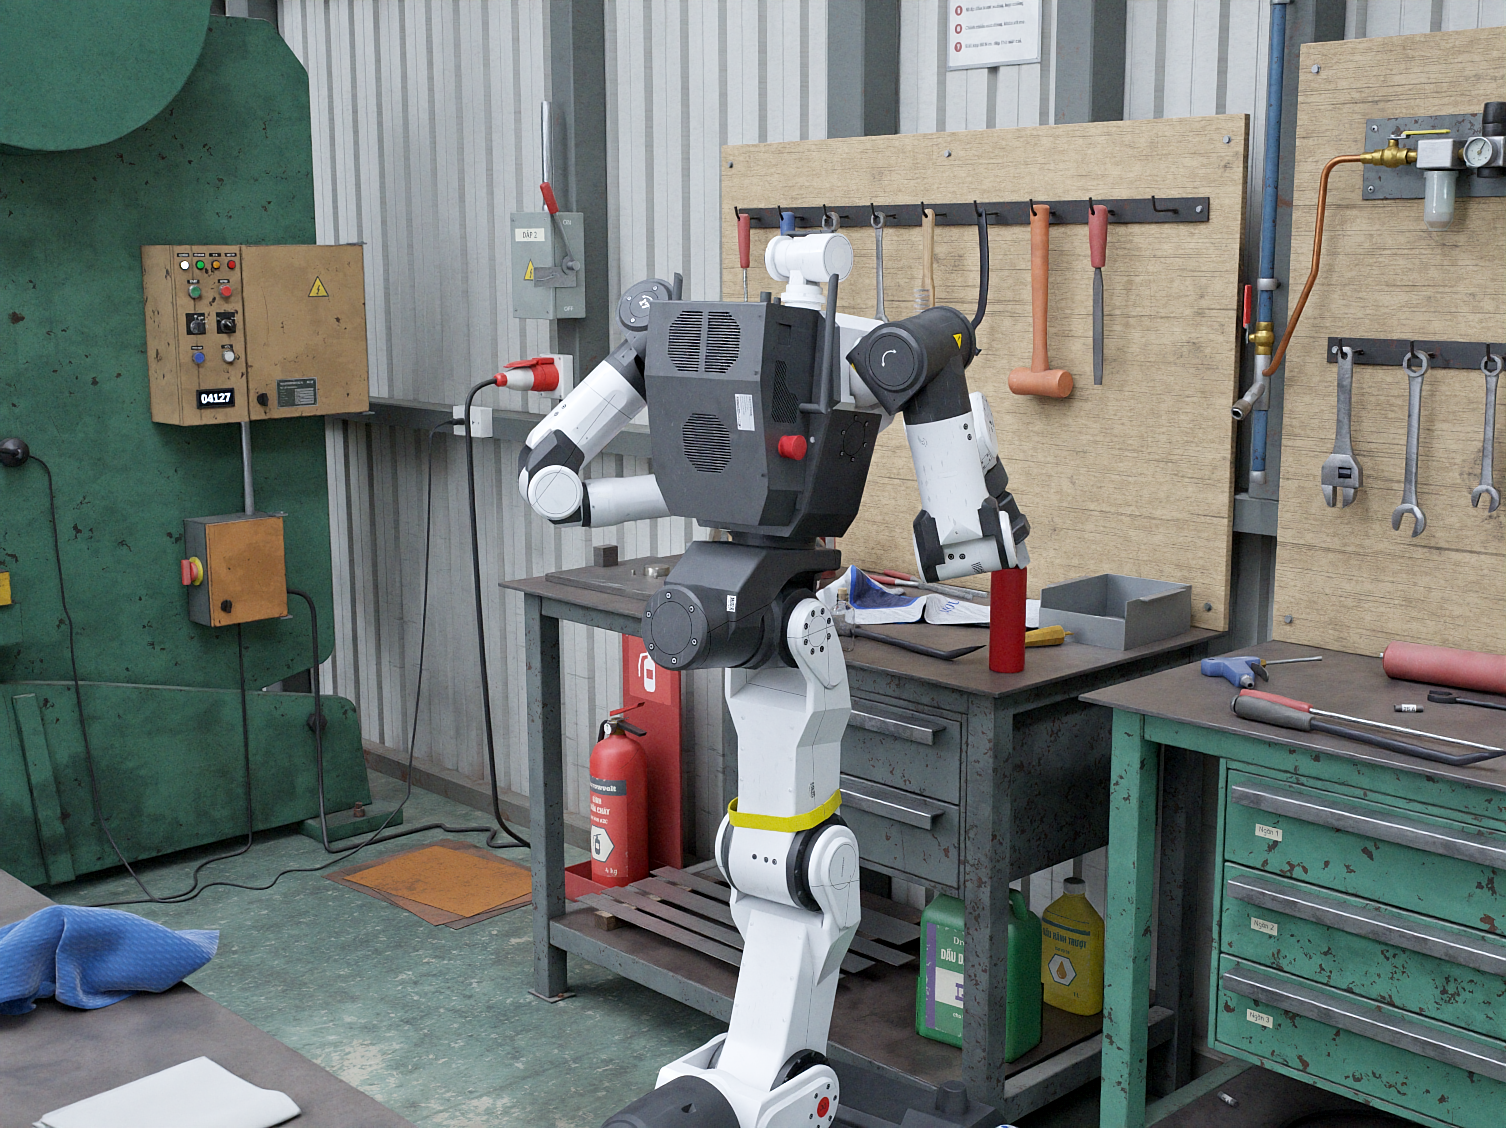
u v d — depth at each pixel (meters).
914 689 2.820
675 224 4.109
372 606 5.269
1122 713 2.624
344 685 5.441
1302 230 2.862
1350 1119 2.778
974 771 2.745
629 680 4.255
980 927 2.776
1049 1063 2.978
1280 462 2.963
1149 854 2.663
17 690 4.096
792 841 2.545
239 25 4.315
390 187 4.926
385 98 4.890
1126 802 2.638
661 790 4.220
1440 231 2.700
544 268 4.119
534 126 4.437
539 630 3.512
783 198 3.676
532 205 4.481
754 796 2.583
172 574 4.373
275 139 4.416
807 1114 2.564
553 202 4.073
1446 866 2.294
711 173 4.003
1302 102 2.834
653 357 2.410
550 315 4.156
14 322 4.037
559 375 4.266
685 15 4.017
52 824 4.169
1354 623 2.882
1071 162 3.157
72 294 4.119
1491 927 2.261
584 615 3.408
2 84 3.752
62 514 4.167
